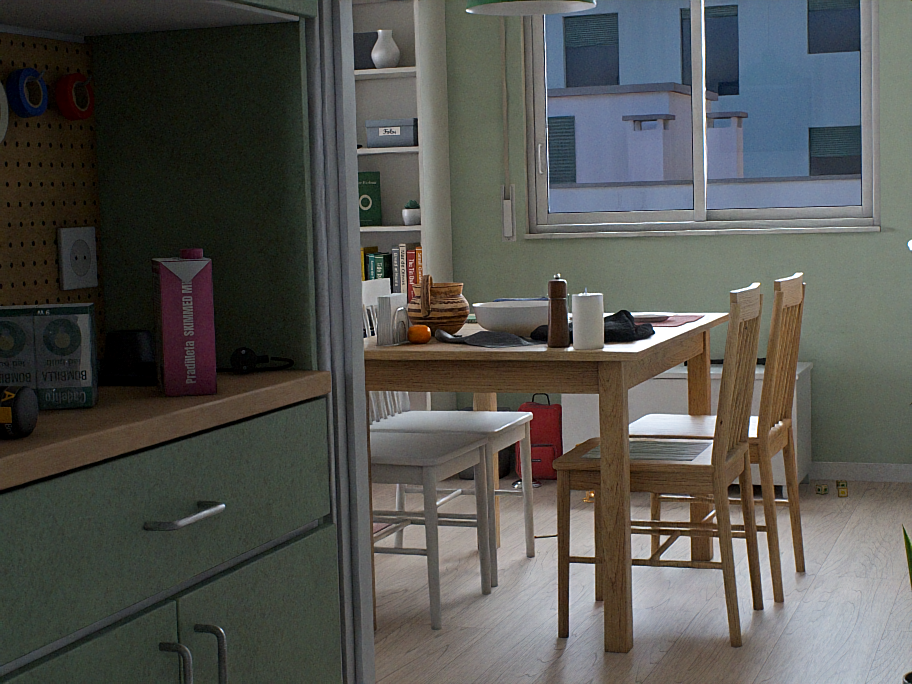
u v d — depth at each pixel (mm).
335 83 2255
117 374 2104
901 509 5702
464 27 6657
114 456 1743
